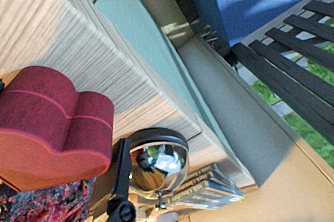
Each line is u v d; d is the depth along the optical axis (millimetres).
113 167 94
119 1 256
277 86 791
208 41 1062
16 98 73
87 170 93
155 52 274
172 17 918
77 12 81
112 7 191
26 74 87
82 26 85
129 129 151
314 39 821
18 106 70
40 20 80
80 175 96
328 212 331
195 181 237
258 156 459
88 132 88
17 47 86
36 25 81
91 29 87
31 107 73
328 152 4135
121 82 114
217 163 248
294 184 383
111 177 89
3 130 61
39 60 93
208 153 218
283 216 367
